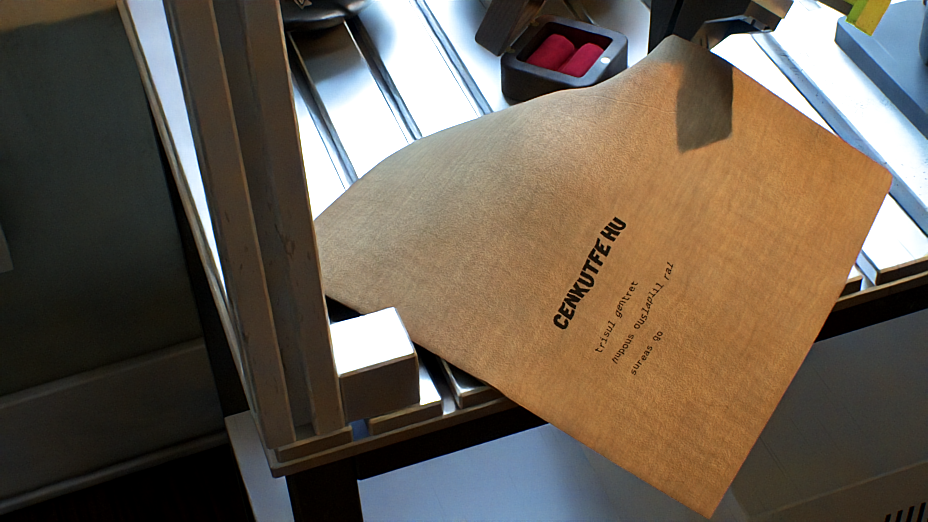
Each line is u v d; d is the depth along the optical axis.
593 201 0.751
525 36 0.925
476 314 0.749
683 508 1.198
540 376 0.747
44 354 1.624
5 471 1.689
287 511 1.416
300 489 0.764
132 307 1.627
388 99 0.944
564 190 0.752
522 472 1.436
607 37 0.921
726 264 0.768
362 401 0.724
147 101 1.247
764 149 0.777
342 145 0.894
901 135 0.859
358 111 0.917
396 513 1.408
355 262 0.784
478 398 0.749
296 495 0.767
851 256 0.786
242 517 1.699
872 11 0.727
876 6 0.727
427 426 0.750
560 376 0.750
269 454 0.737
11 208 1.488
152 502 1.721
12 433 1.656
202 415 1.748
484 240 0.757
